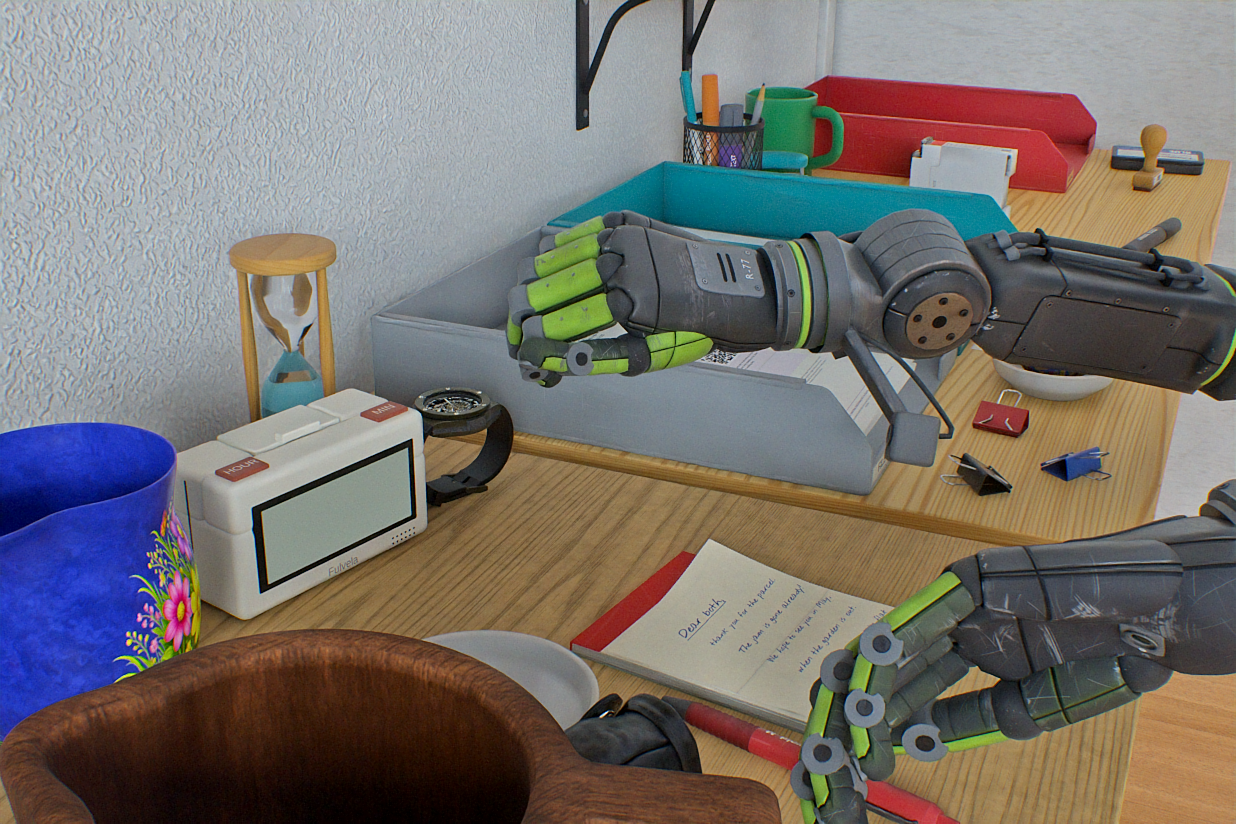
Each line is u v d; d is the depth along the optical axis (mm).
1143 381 845
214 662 323
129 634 539
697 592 696
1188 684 1980
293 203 944
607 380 904
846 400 984
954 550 754
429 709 335
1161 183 1609
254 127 894
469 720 328
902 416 726
